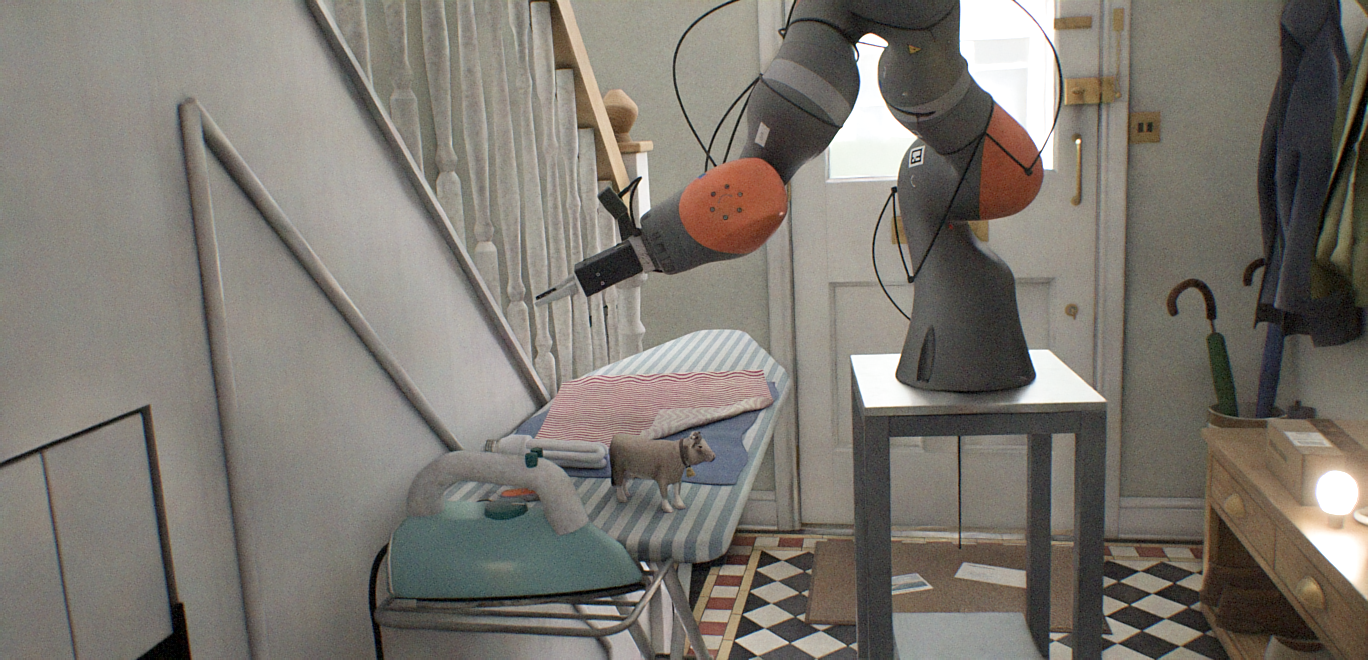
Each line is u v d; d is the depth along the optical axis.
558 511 0.999
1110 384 3.173
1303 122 2.483
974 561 3.119
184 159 0.881
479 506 1.046
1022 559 3.116
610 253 1.498
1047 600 2.137
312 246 1.072
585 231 3.420
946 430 1.739
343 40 1.114
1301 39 2.461
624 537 1.109
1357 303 2.127
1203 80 2.992
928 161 1.800
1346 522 2.063
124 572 0.812
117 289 0.804
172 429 0.862
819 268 3.297
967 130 1.688
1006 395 1.767
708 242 1.481
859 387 1.871
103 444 0.793
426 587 1.001
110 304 0.796
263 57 0.993
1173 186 3.058
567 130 1.961
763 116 1.509
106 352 0.792
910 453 3.349
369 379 1.183
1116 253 3.101
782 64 1.499
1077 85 3.029
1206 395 3.145
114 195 0.802
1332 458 2.124
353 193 1.154
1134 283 3.127
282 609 1.011
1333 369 2.669
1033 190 1.772
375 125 1.205
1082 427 1.715
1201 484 3.195
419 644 1.295
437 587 1.000
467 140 1.534
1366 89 2.137
